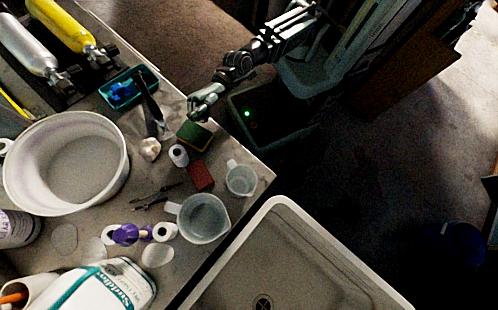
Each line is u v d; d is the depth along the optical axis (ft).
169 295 1.666
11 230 1.443
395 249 5.002
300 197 5.117
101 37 2.382
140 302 1.321
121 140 1.685
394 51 4.767
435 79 7.113
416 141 6.144
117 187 1.763
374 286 2.073
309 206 5.073
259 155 4.678
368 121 6.135
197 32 6.411
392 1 1.961
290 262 2.961
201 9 6.753
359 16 2.240
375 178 5.554
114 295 1.156
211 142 2.137
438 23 3.641
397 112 6.410
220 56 6.217
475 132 6.567
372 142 5.926
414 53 4.190
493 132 6.673
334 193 5.265
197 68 5.970
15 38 1.925
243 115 4.670
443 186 5.762
